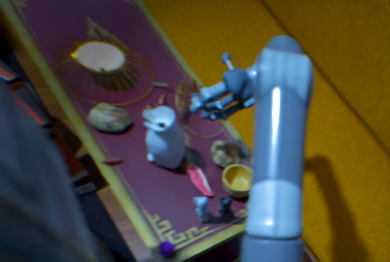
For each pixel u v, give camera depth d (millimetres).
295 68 442
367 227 1275
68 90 916
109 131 901
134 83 947
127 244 1353
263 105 450
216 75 1358
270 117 443
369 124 1505
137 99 982
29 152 365
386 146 1487
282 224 435
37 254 273
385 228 1305
